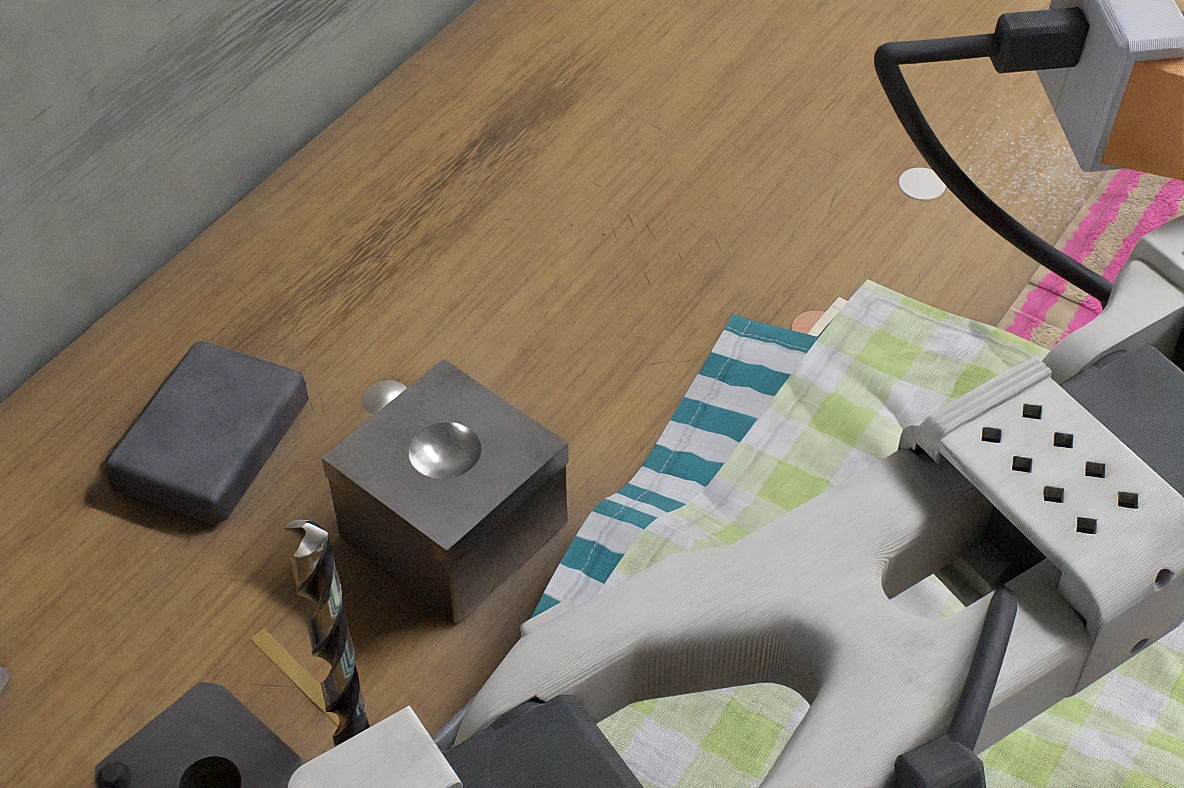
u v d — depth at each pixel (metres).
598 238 0.733
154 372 0.686
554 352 0.691
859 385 0.673
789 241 0.731
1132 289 0.347
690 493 0.639
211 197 0.744
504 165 0.763
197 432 0.643
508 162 0.764
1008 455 0.315
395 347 0.694
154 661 0.600
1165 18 0.348
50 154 0.651
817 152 0.767
